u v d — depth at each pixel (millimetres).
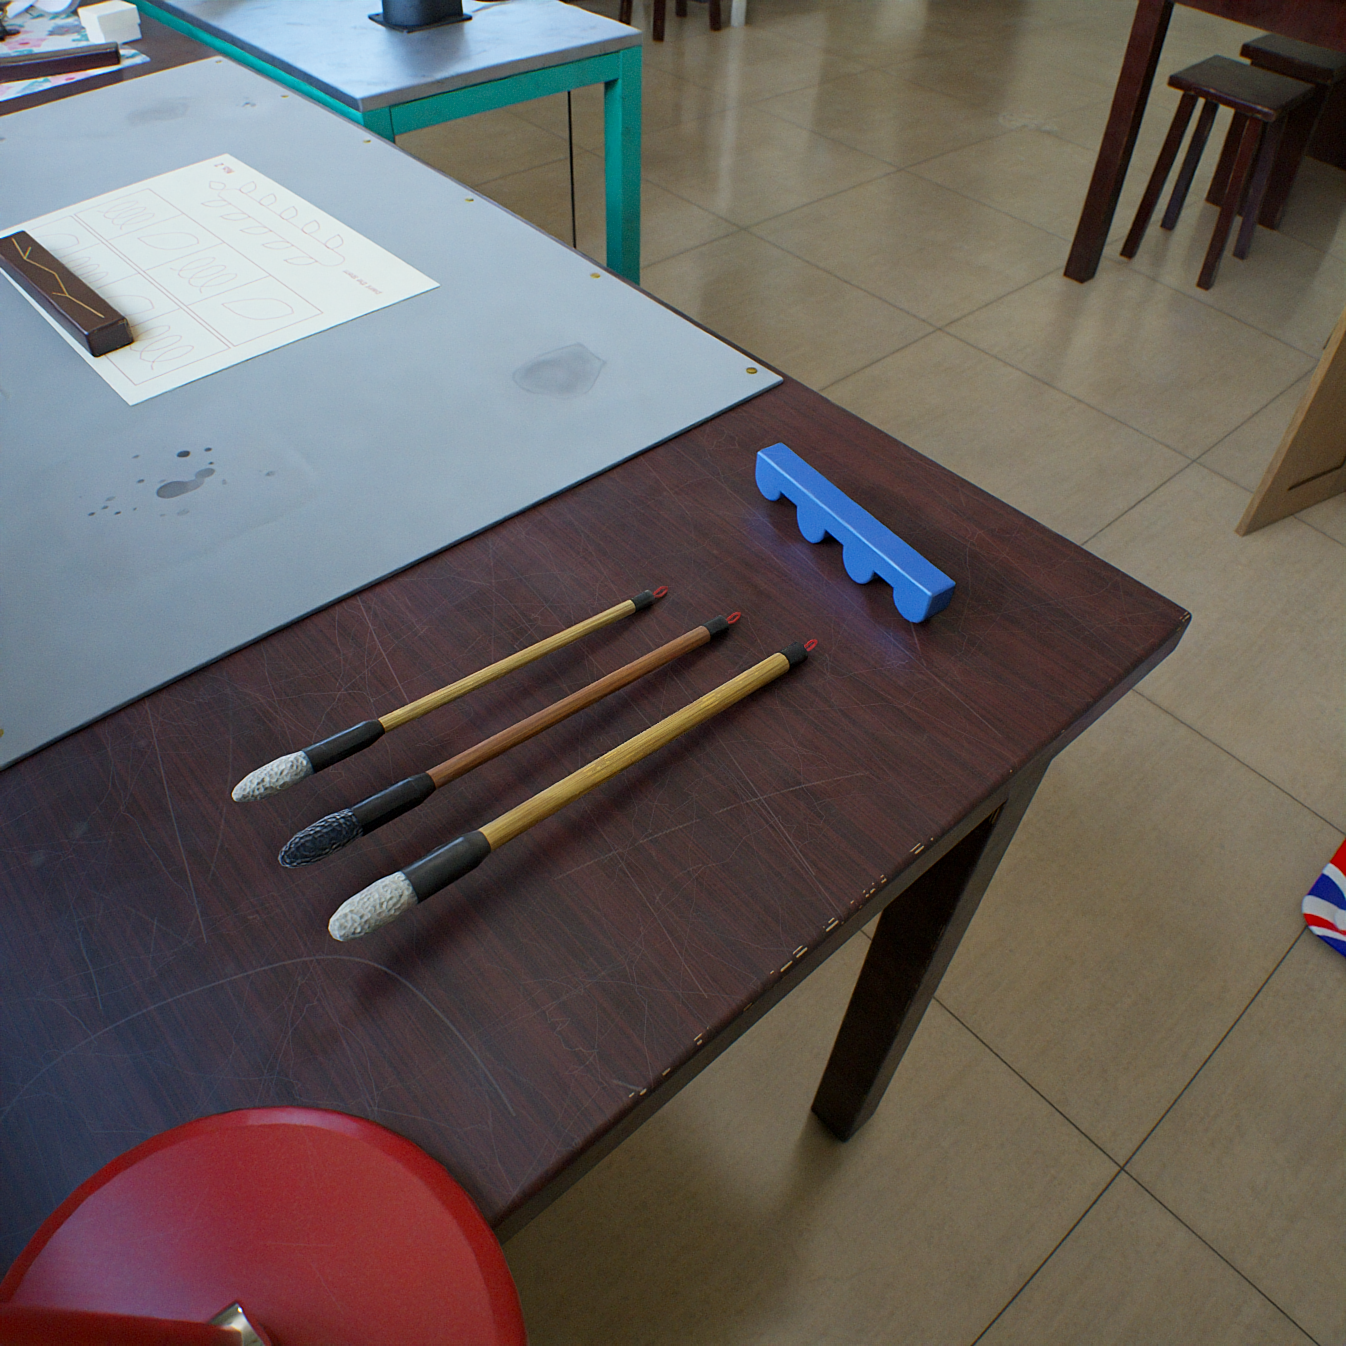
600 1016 381
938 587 500
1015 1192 1037
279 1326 290
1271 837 1339
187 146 914
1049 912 1258
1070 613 534
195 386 648
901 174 2748
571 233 2456
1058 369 2103
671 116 2985
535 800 416
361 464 598
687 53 3386
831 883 422
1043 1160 1059
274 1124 335
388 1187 322
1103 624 529
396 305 721
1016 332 2199
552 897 414
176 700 479
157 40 1157
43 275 705
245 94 1007
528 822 412
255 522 560
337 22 1158
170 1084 359
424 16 1134
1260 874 1300
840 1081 994
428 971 392
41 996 379
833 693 492
